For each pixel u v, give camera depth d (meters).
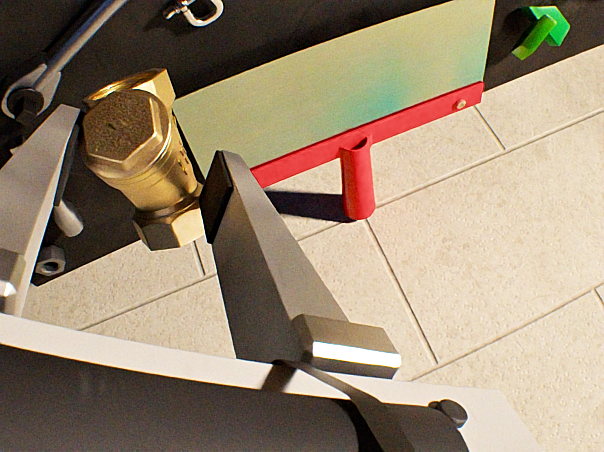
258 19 0.401
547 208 0.625
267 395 0.063
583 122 0.675
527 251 0.604
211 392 0.059
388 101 0.518
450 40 0.480
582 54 0.730
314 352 0.097
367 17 0.438
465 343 0.567
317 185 0.686
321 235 0.652
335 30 0.438
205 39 0.398
